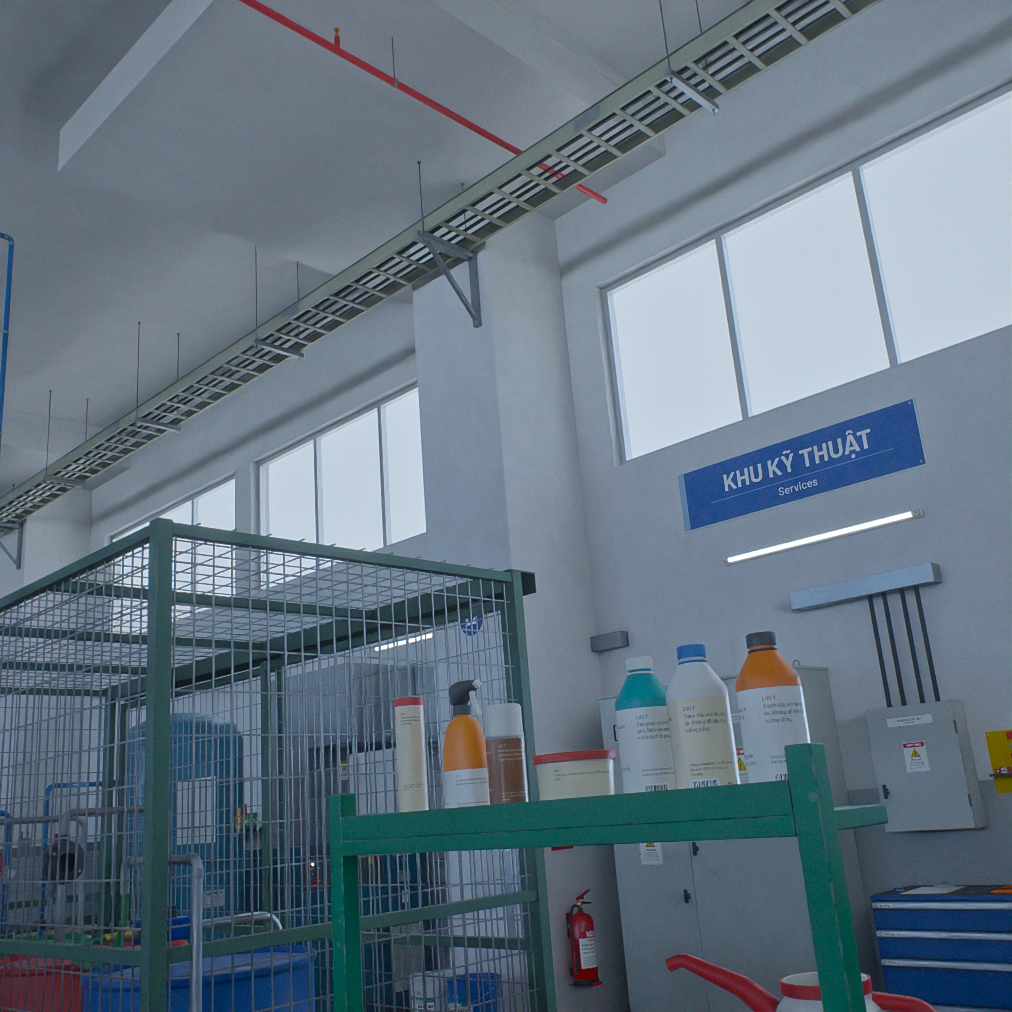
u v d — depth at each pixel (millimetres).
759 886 5473
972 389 5473
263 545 2578
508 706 1713
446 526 7070
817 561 5954
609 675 6894
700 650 1476
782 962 5319
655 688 1537
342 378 9629
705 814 1302
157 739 2249
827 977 1161
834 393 6038
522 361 7189
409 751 1846
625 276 7427
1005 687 5135
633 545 6916
